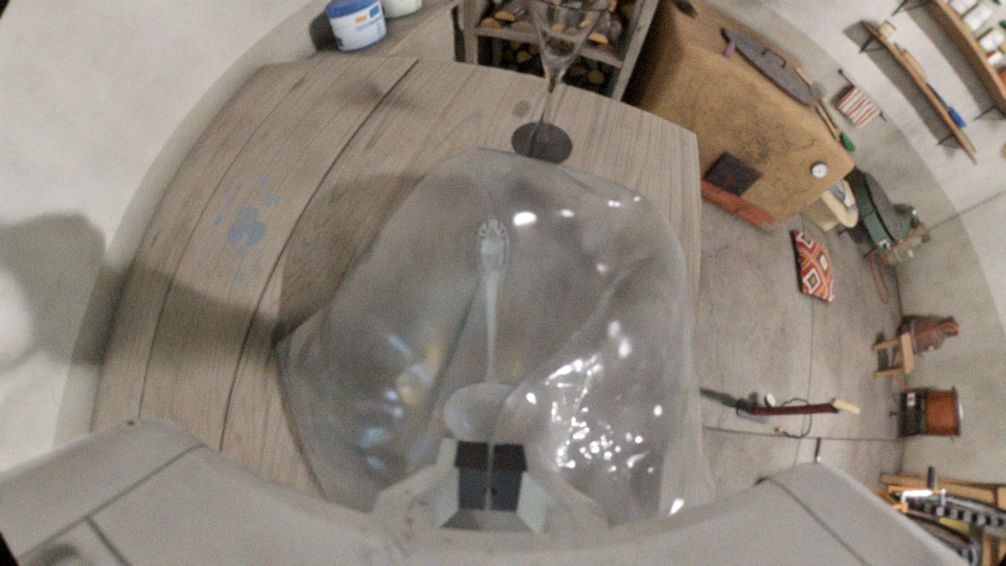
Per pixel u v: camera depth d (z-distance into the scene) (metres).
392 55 0.455
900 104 0.577
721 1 0.916
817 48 0.768
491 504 0.075
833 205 1.051
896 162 0.858
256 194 0.247
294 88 0.308
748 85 0.694
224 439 0.165
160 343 0.182
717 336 1.085
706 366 1.042
